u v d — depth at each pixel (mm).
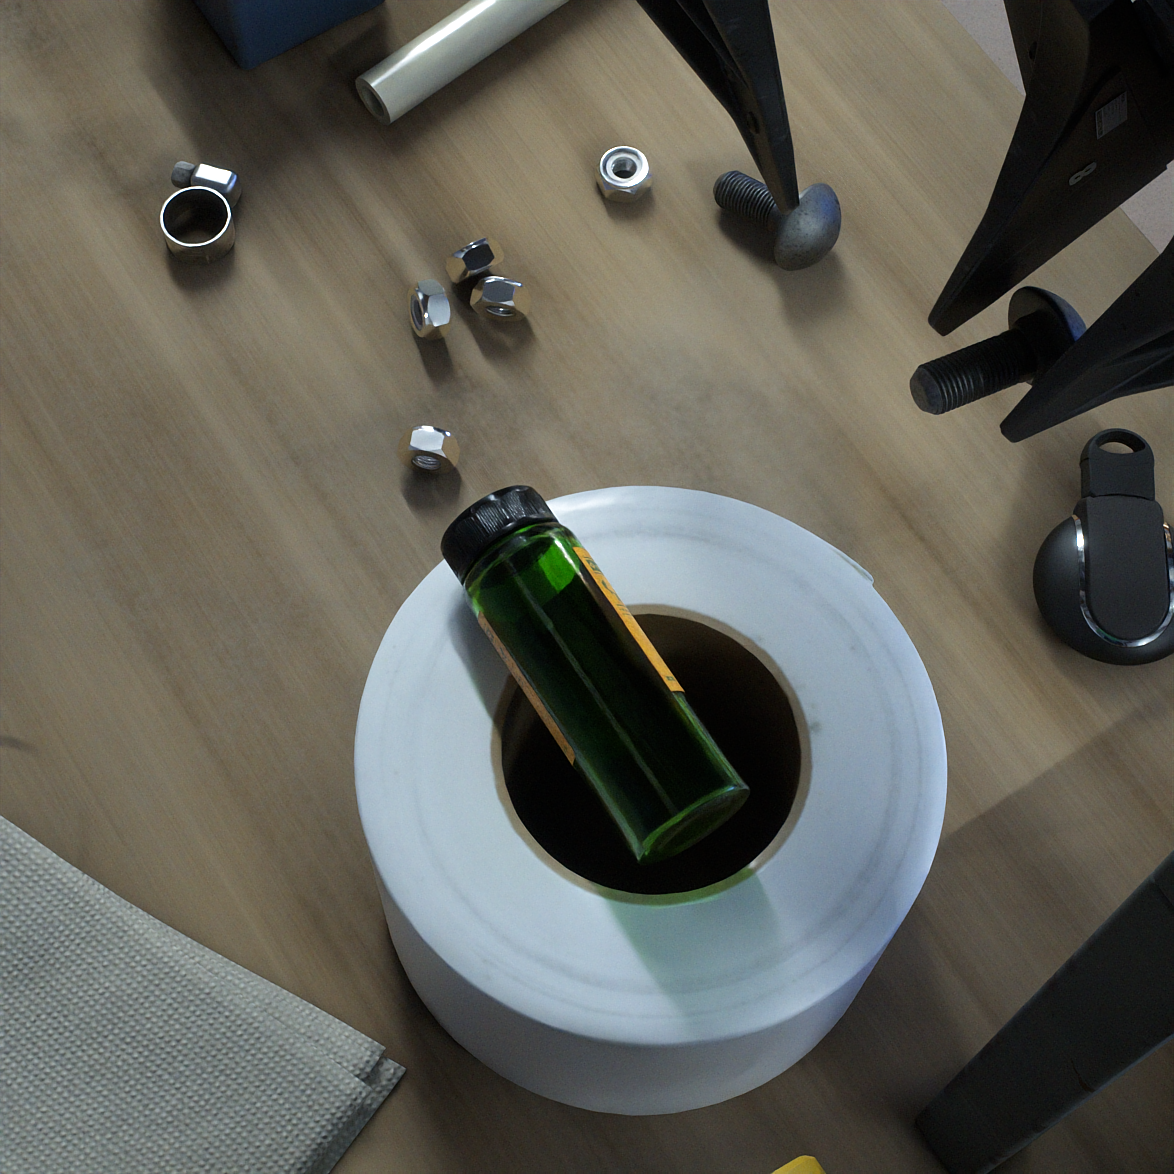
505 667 571
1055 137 501
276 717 678
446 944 543
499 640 551
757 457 715
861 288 740
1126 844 663
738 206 738
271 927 651
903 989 645
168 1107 623
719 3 501
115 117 766
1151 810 668
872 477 712
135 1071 627
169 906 654
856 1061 637
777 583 582
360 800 558
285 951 648
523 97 770
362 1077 629
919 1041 639
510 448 715
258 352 729
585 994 538
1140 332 497
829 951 543
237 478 710
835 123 767
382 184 755
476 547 554
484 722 565
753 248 746
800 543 588
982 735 677
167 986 636
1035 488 711
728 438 717
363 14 784
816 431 719
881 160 761
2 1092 626
